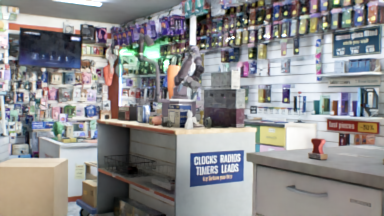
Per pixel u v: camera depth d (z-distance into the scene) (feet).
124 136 12.183
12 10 21.190
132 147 12.102
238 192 9.067
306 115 15.530
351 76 13.948
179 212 8.313
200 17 20.231
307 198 4.104
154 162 10.995
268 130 15.040
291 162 4.187
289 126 14.399
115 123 10.645
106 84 25.981
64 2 20.321
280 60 16.635
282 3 15.908
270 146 14.956
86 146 15.040
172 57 22.565
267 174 4.569
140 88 27.046
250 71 17.377
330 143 14.655
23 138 25.300
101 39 25.235
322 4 14.153
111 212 12.019
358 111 12.918
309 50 15.427
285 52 15.777
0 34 20.868
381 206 3.456
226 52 18.974
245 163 9.144
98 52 27.069
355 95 13.822
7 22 21.376
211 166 8.678
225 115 9.480
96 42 25.080
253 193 4.758
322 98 14.223
